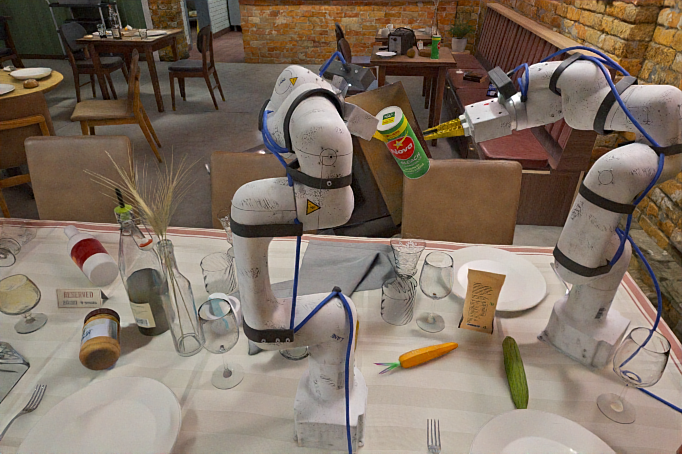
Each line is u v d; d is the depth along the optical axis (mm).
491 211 1676
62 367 943
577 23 2974
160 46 4767
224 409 856
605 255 824
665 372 931
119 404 857
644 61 2388
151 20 6858
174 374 927
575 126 854
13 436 809
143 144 4073
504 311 1090
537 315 1078
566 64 824
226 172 1723
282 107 687
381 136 935
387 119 945
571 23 3060
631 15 2293
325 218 620
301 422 752
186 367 943
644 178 699
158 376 923
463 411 852
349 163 594
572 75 810
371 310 1093
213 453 781
